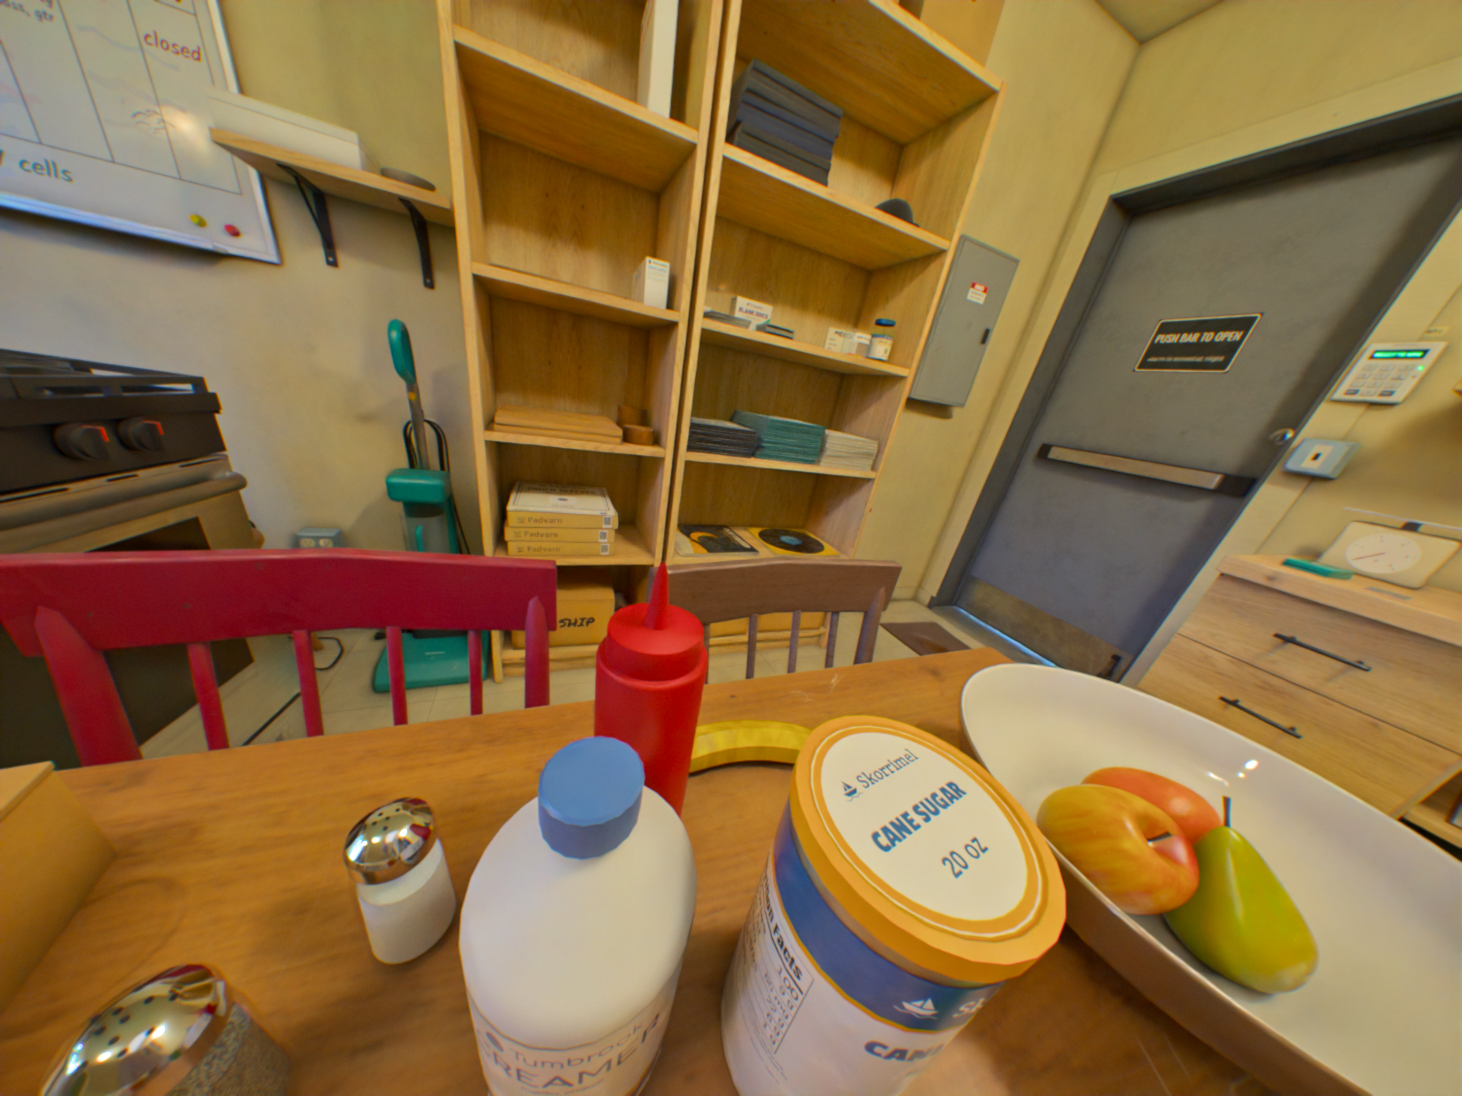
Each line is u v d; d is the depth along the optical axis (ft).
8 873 0.572
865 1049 0.412
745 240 4.600
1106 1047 0.705
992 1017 0.718
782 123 3.335
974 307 5.780
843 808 0.428
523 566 1.377
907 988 0.359
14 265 3.047
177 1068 0.396
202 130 3.058
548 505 4.142
